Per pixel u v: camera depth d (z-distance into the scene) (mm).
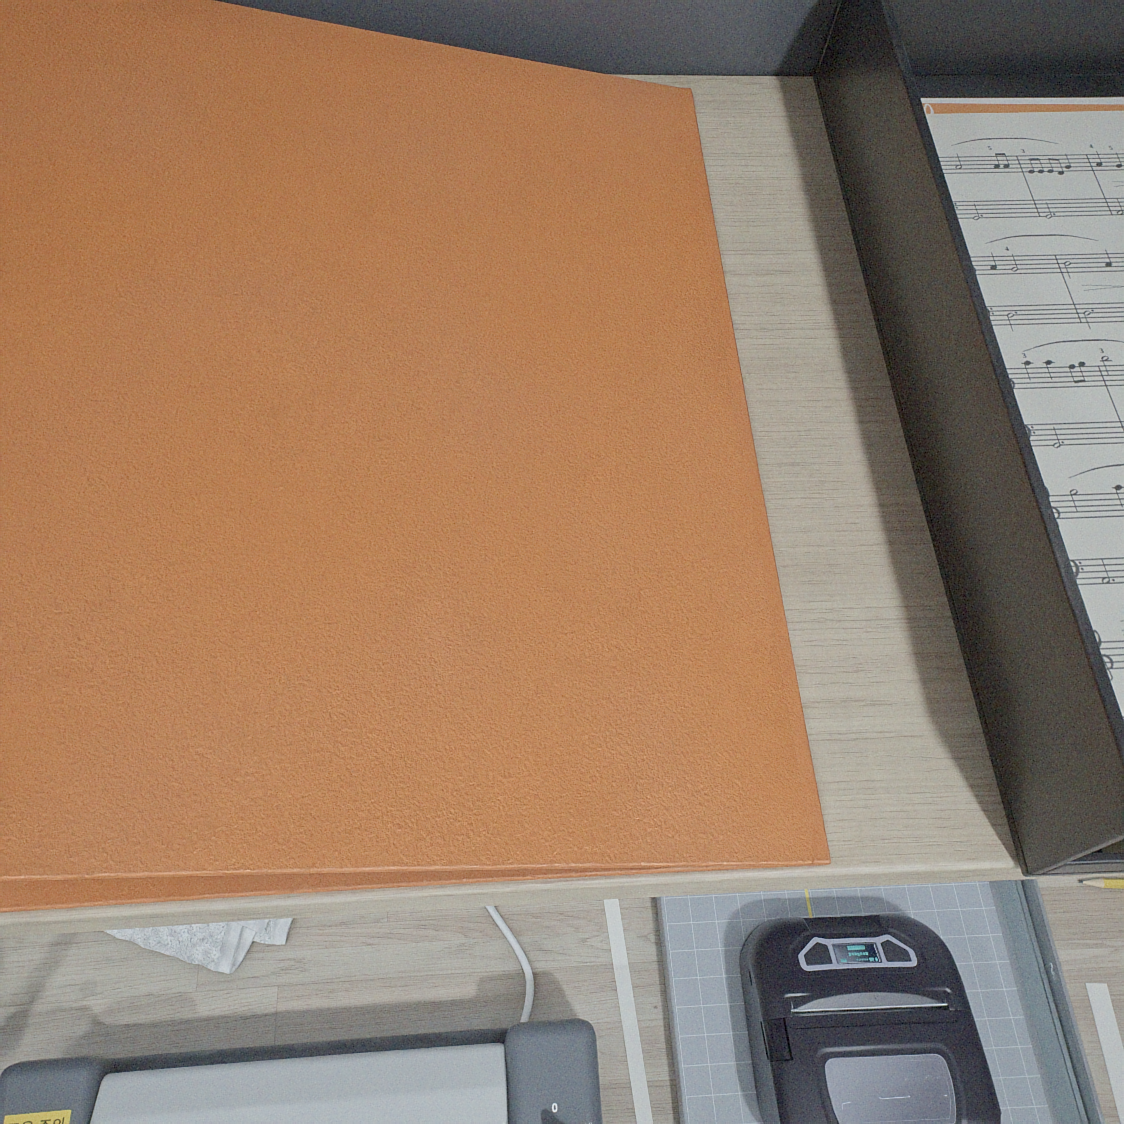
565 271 365
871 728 307
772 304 381
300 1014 803
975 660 311
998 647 297
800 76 442
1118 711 249
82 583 271
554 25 416
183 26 375
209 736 261
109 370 303
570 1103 707
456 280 351
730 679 305
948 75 441
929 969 763
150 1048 786
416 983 818
